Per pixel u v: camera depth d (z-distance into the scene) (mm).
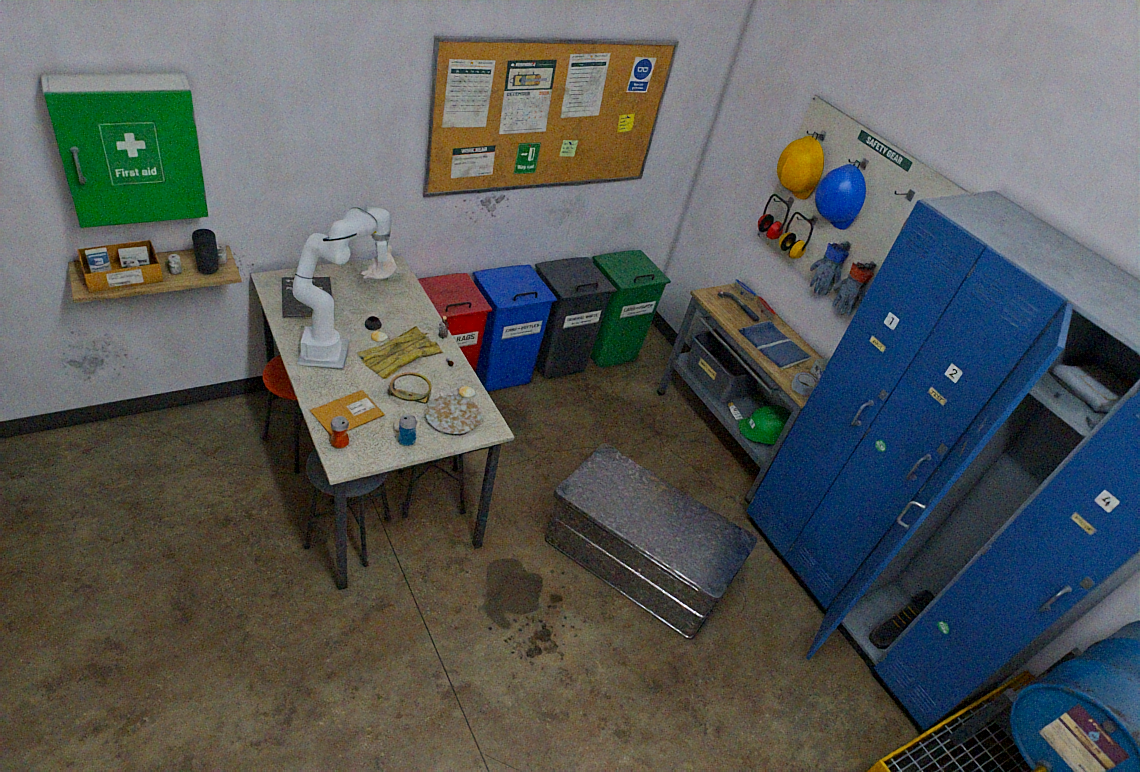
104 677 2677
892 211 3173
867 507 3045
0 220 2753
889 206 3181
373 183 3357
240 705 2692
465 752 2714
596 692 2974
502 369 4062
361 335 3165
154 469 3373
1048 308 2273
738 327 3746
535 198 3832
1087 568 2322
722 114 3967
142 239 3044
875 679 3238
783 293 3844
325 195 3288
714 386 3992
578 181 3860
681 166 4146
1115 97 2404
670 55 3603
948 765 2954
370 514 3408
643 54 3531
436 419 2876
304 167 3158
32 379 3228
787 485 3430
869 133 3194
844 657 3293
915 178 3050
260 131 2974
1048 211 2649
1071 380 2397
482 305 3704
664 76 3670
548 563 3385
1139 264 2438
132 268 2875
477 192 3646
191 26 2621
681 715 2964
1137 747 2096
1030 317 2326
